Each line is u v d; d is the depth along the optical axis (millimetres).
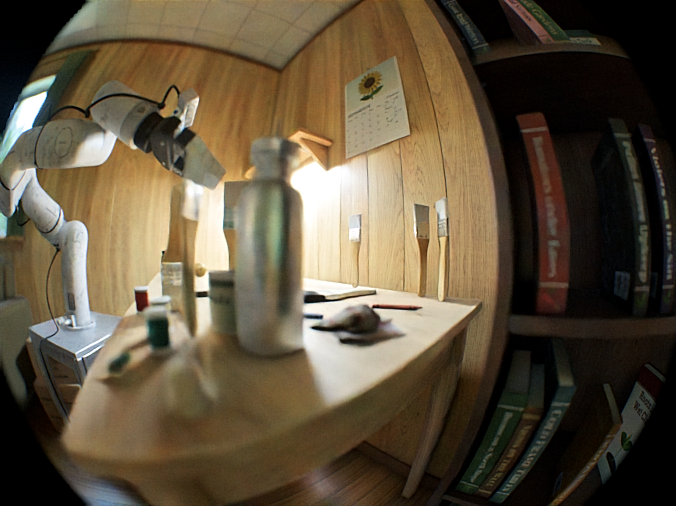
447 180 503
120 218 758
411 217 589
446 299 443
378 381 151
